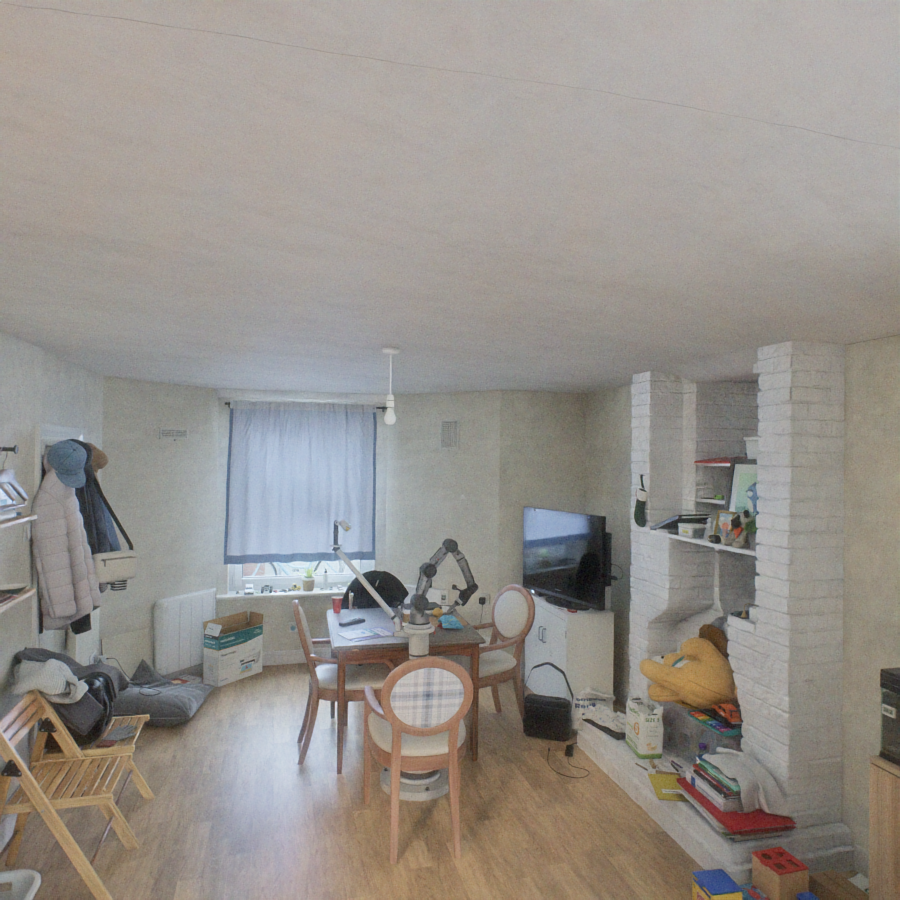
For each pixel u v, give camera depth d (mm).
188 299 2324
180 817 3337
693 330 2784
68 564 3440
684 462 4172
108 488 4786
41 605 3438
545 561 5009
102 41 861
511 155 1175
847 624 3041
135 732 3284
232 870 2920
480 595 5474
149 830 3220
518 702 4475
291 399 5775
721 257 1761
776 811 2935
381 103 1005
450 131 1090
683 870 2958
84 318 2683
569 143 1127
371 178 1281
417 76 932
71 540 3475
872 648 2913
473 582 3829
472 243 1669
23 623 3302
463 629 4170
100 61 905
